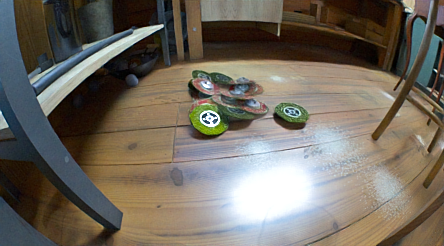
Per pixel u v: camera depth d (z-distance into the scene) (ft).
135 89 2.327
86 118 1.765
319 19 3.966
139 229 0.821
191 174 1.173
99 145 1.386
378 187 0.927
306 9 4.451
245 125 1.609
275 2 2.782
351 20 3.815
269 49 4.121
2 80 0.173
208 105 1.670
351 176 1.063
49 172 0.414
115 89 2.389
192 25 2.949
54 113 1.587
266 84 2.335
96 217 0.673
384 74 3.482
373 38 3.519
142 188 1.061
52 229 0.642
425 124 1.524
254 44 4.577
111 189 1.026
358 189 0.959
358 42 4.872
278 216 0.901
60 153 0.468
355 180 1.027
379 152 1.217
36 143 0.340
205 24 4.365
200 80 2.060
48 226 0.645
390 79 3.180
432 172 0.661
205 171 1.195
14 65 0.217
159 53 4.032
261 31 4.900
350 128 1.534
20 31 0.717
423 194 0.695
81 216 0.806
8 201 0.550
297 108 1.711
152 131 1.554
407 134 1.378
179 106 1.905
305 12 4.517
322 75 2.748
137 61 2.652
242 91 2.073
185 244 0.776
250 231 0.839
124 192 1.020
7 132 0.294
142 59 2.833
